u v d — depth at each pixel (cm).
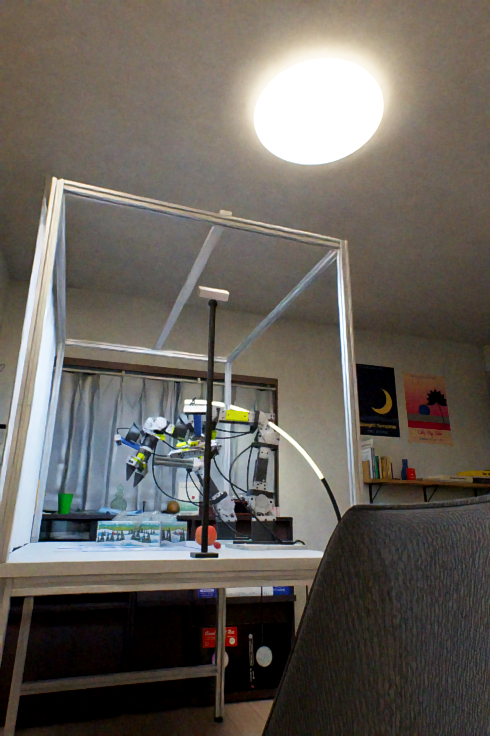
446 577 29.2
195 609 265.7
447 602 28.7
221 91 186.3
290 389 370.6
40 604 251.1
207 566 119.8
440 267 310.3
